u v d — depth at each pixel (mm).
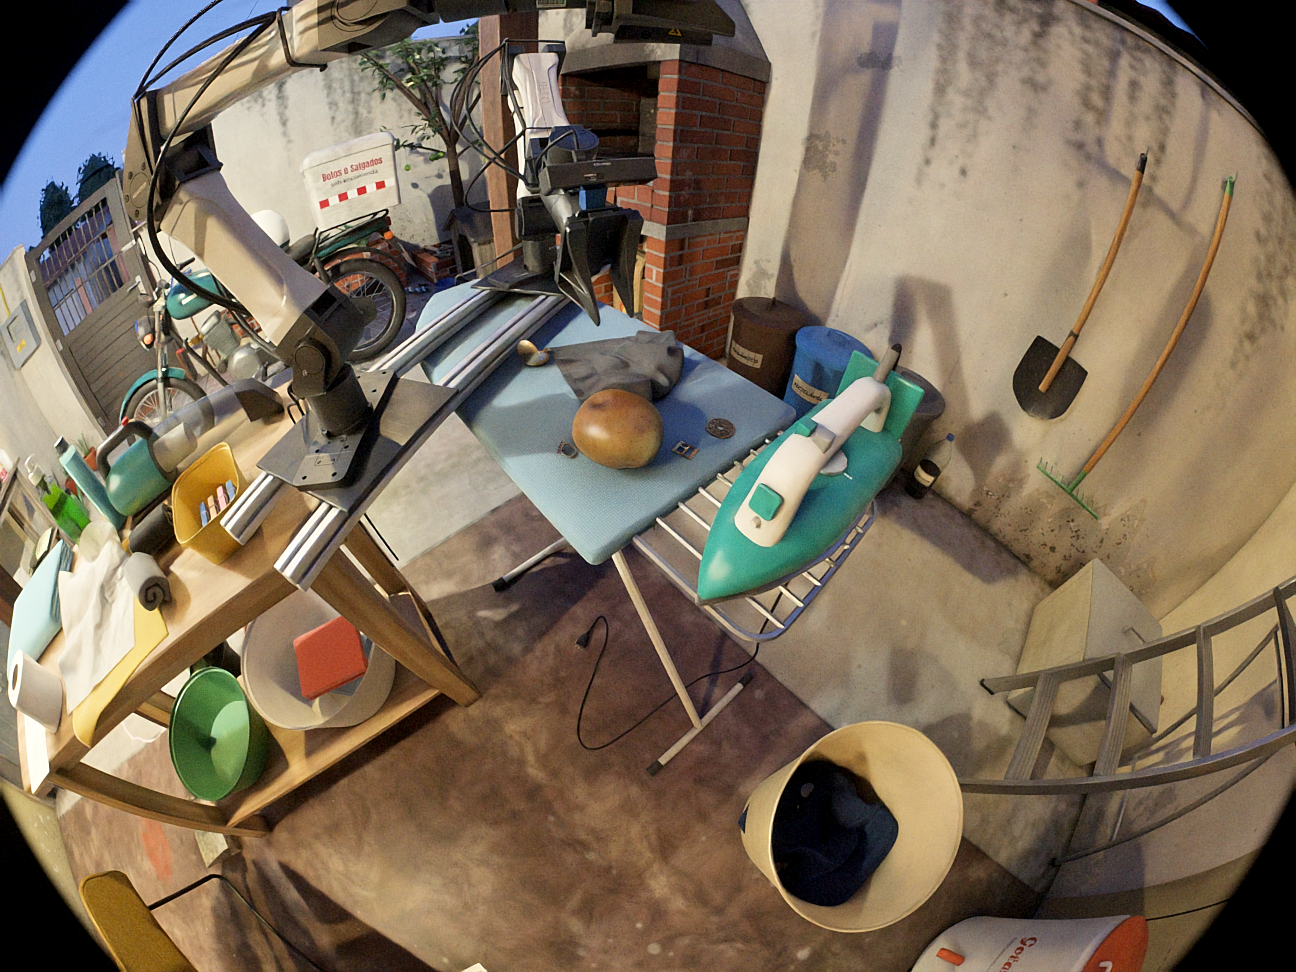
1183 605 703
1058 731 831
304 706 731
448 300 714
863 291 1449
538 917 644
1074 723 771
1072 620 894
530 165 433
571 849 777
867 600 1273
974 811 771
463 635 1137
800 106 1140
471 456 1624
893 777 715
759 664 1130
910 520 1511
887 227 1222
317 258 1461
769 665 1128
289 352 293
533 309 621
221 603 317
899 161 1031
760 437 481
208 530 314
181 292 989
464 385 487
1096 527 1040
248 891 449
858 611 1246
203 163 156
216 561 341
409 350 529
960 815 512
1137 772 320
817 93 1058
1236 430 404
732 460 456
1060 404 984
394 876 649
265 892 475
